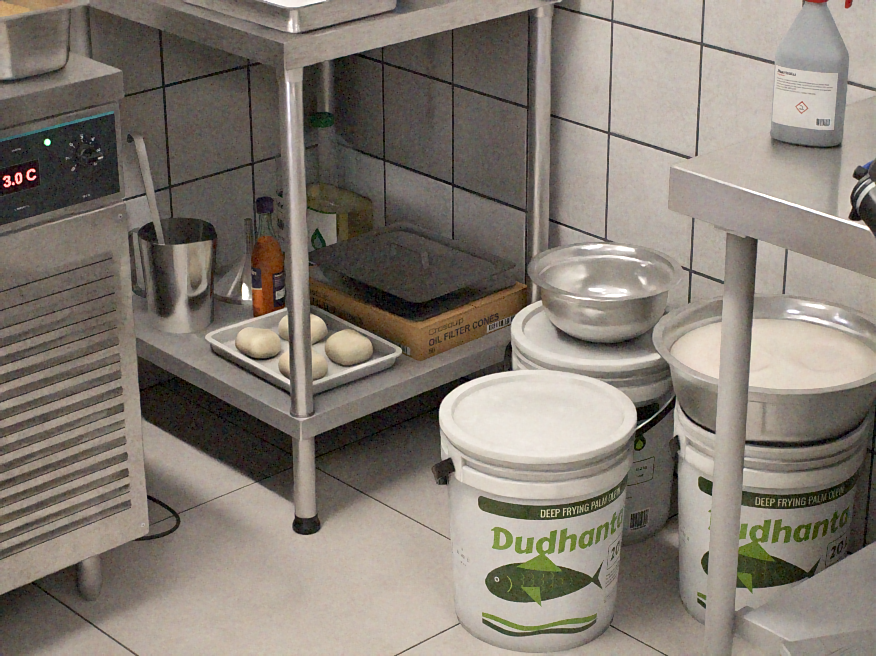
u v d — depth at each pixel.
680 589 3.268
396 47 3.924
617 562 3.173
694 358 3.114
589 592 3.121
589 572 3.103
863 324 3.181
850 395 2.979
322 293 3.753
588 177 3.629
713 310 3.248
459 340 3.657
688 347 3.157
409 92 3.933
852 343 3.155
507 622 3.126
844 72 2.583
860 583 2.895
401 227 3.917
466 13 3.335
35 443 3.003
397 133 3.995
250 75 3.967
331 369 3.563
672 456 3.184
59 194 2.900
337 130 4.136
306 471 3.437
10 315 2.904
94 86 2.879
